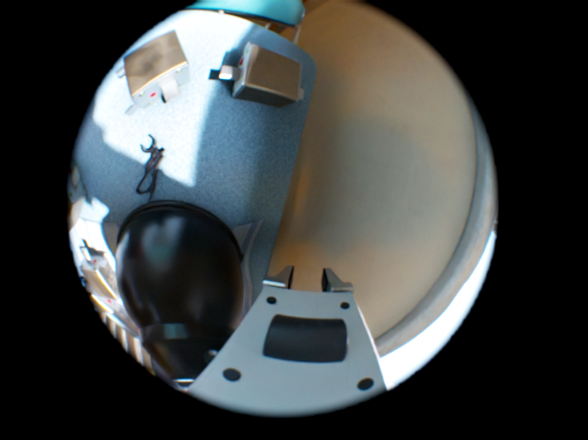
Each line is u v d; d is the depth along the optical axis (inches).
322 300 2.64
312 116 8.02
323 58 6.50
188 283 2.03
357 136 5.58
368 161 5.22
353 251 5.68
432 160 2.72
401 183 3.99
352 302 2.38
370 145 5.06
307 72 4.32
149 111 1.98
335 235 6.62
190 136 3.20
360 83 4.79
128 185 2.29
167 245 2.24
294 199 9.40
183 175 3.50
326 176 7.25
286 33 11.36
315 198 7.88
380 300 3.97
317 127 7.71
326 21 4.59
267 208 5.92
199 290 2.12
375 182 4.99
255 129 4.35
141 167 2.48
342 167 6.40
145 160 2.51
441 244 2.30
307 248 8.19
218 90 3.03
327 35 5.38
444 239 2.22
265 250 6.79
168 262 2.00
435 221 2.68
